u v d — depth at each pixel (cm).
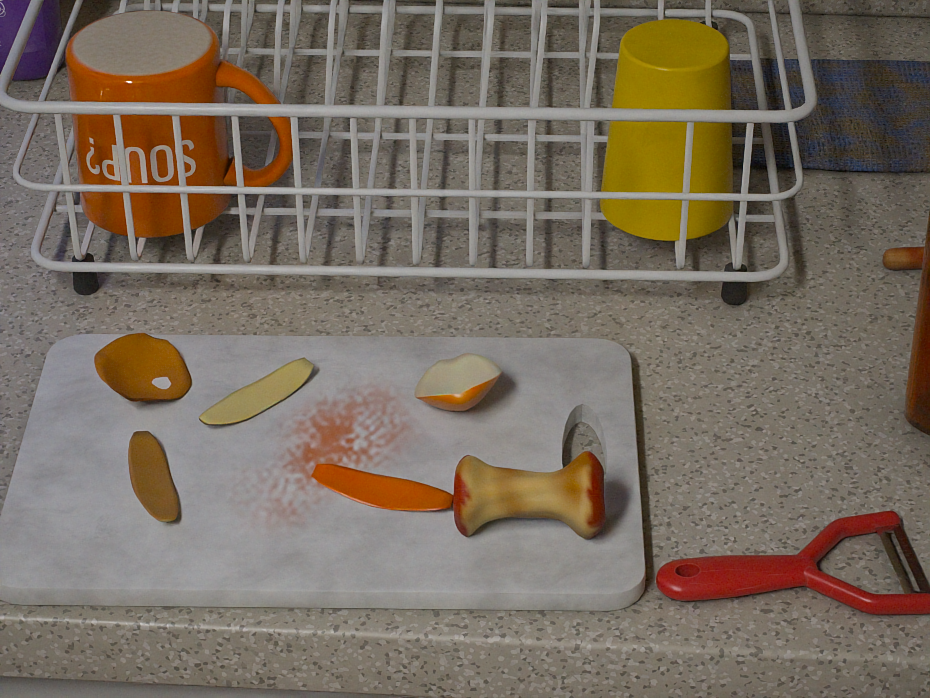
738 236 120.2
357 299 124.2
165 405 114.6
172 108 116.1
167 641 103.6
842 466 112.2
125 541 106.0
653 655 102.0
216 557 105.1
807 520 108.9
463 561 104.8
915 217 130.8
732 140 133.9
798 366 119.1
